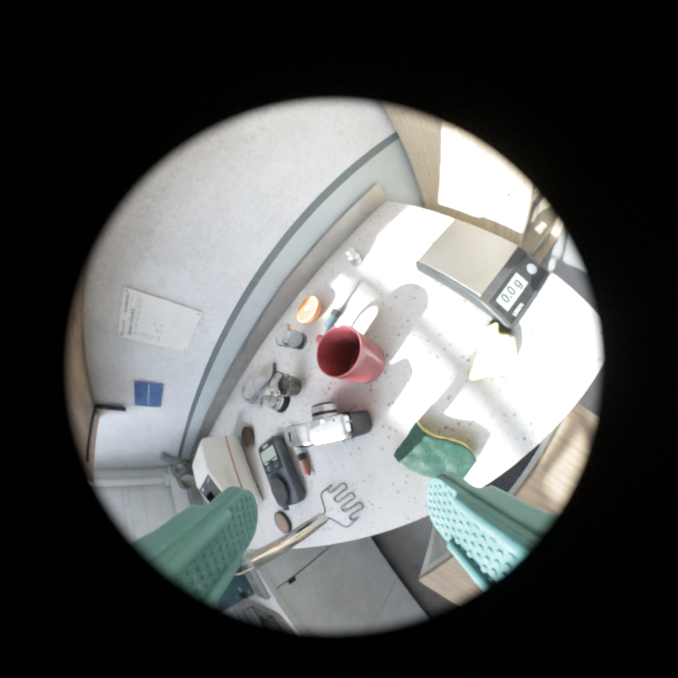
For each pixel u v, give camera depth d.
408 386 0.276
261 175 0.224
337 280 0.412
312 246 0.407
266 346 0.545
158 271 0.250
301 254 0.415
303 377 0.420
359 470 0.297
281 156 0.207
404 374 0.283
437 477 0.063
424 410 0.254
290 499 0.343
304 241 0.390
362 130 0.198
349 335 0.295
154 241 0.204
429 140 0.182
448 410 0.232
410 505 0.230
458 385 0.229
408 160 0.284
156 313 0.303
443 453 0.204
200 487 0.448
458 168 0.206
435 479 0.064
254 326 0.500
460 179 0.231
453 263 0.223
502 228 0.256
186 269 0.288
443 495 0.055
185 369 0.471
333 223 0.378
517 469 0.479
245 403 0.572
